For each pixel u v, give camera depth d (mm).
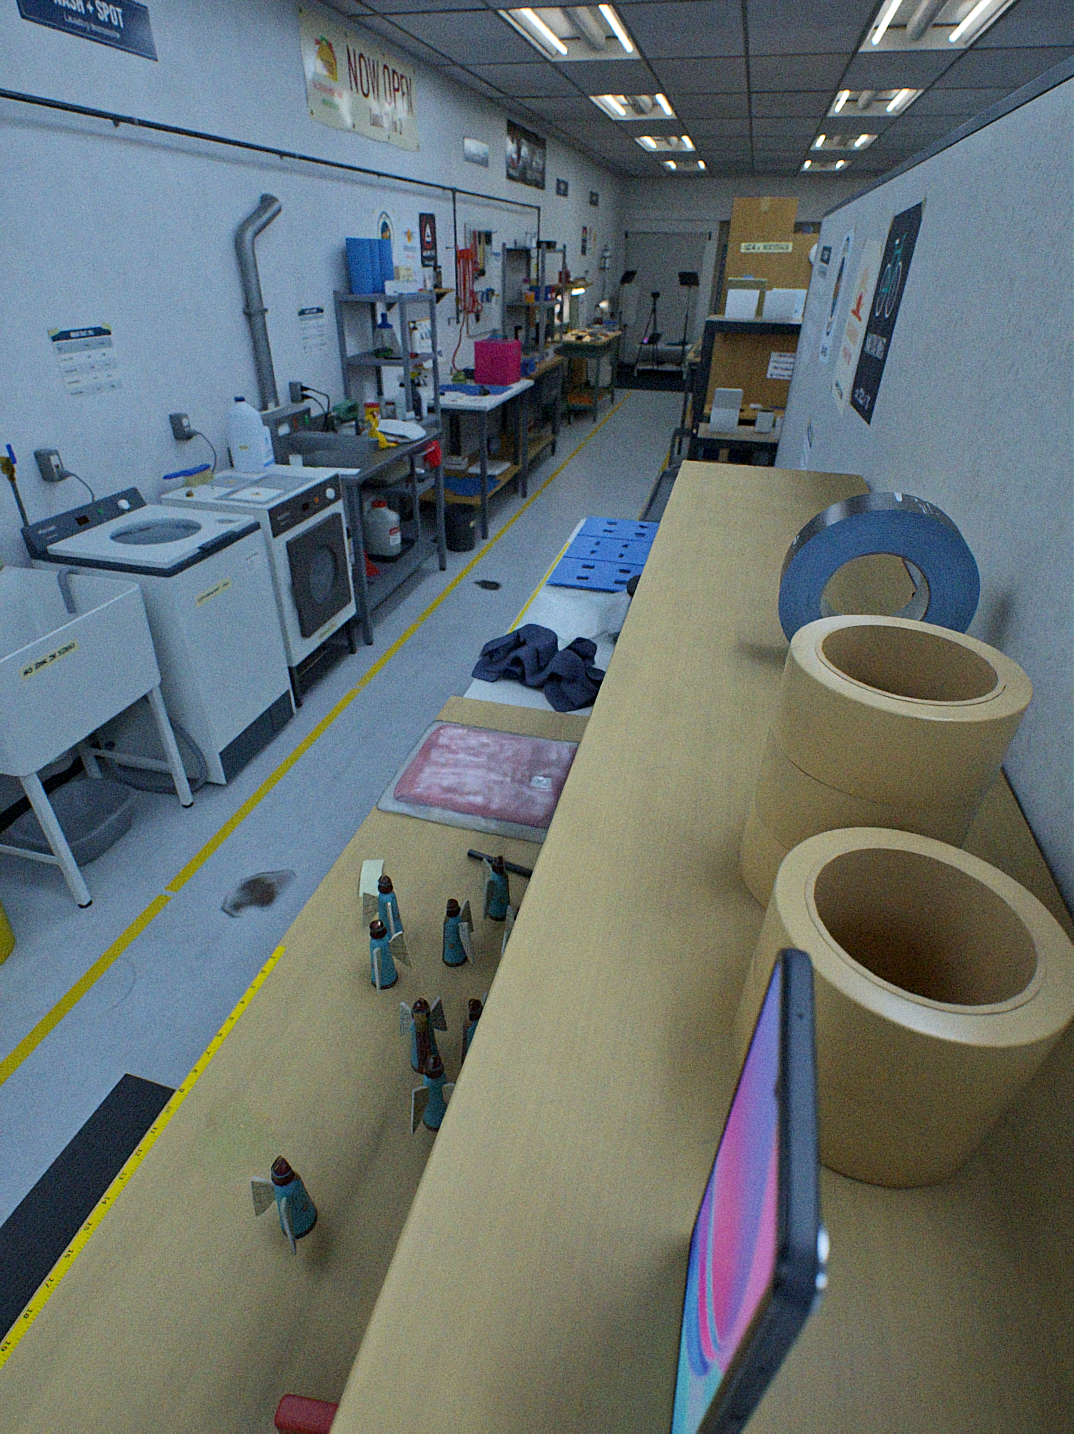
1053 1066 325
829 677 325
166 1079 1821
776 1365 132
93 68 2458
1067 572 488
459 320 5695
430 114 4879
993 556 620
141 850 2504
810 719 332
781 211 4372
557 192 8103
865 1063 249
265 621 2855
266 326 3421
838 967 251
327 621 3311
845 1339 242
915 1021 234
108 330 2675
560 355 7807
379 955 956
